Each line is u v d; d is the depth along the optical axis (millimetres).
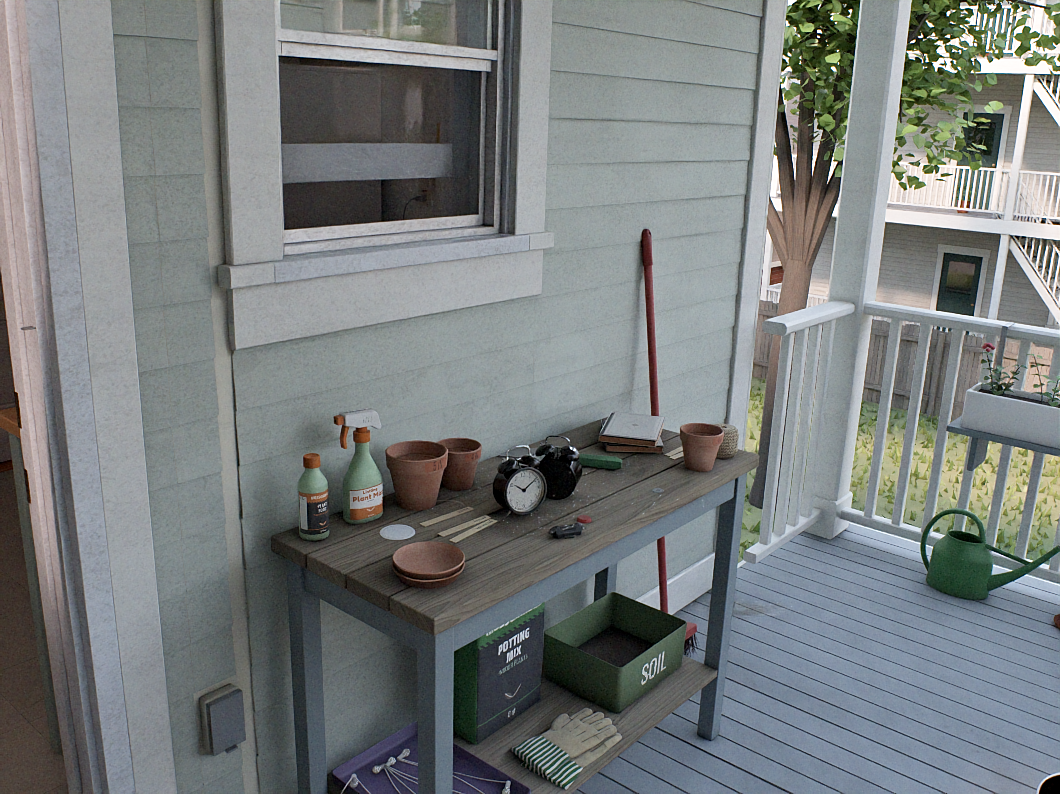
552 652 2355
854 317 3558
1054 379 3194
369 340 1929
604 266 2489
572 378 2487
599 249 2462
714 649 2458
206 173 1582
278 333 1736
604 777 2372
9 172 1457
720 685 2492
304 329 1779
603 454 2301
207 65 1542
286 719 1964
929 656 2963
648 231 2584
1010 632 3118
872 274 3553
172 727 1750
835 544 3747
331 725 2071
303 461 1760
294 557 1759
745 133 2910
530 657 2227
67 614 1561
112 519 1554
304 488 1754
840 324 3599
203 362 1650
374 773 2024
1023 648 3021
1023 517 3345
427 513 1928
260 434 1770
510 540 1824
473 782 2008
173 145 1522
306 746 1905
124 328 1503
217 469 1710
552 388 2429
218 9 1520
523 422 2360
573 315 2430
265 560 1835
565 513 1952
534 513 1947
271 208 1665
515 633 2155
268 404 1774
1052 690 2793
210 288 1626
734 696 2729
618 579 2872
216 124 1577
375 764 2052
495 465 2205
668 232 2686
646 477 2166
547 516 1934
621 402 2687
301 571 1796
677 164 2659
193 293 1603
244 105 1583
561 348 2422
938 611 3247
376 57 1837
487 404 2249
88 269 1439
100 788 1661
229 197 1600
